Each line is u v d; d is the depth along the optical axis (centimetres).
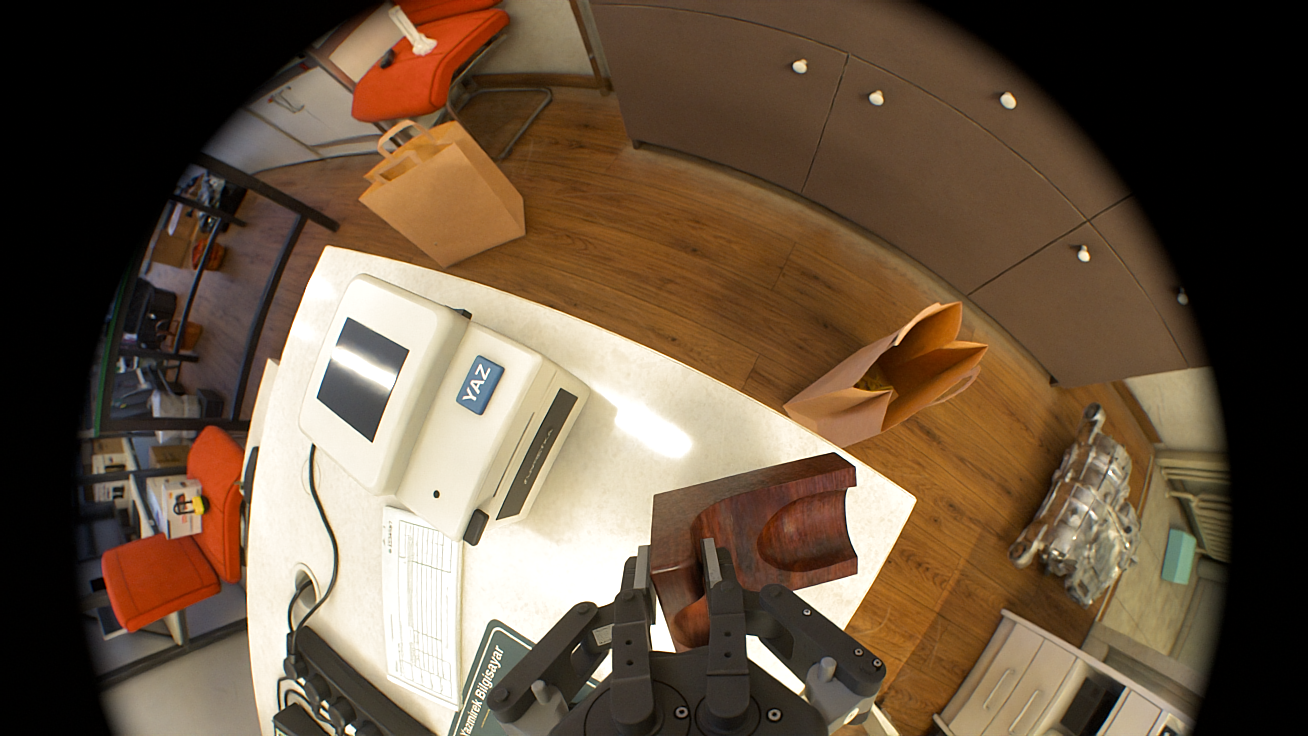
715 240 92.0
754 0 25.8
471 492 20.3
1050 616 91.2
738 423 28.3
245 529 83.1
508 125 91.8
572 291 99.3
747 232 90.4
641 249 95.0
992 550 92.7
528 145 92.7
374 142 87.2
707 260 93.3
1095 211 24.5
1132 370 44.5
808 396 78.4
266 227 111.2
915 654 100.5
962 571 95.1
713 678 10.1
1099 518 63.0
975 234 55.4
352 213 103.9
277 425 34.9
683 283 95.2
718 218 90.8
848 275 88.4
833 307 90.6
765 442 28.2
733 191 88.6
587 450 30.1
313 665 33.8
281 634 39.9
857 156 56.1
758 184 87.2
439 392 19.8
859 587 28.7
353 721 33.5
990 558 93.1
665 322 97.5
